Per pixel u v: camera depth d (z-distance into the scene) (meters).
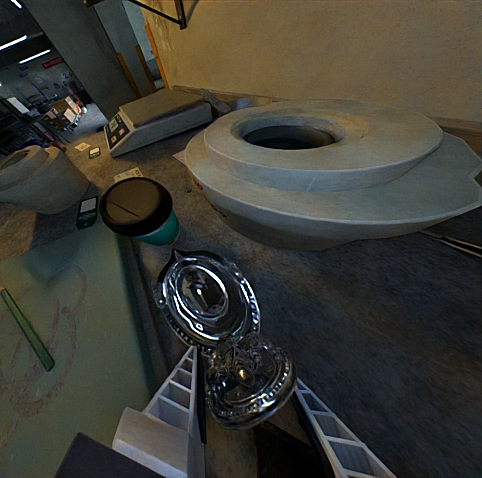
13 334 0.176
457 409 0.097
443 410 0.098
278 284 0.164
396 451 0.093
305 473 0.092
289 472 0.093
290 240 0.150
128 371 0.129
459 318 0.119
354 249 0.167
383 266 0.151
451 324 0.118
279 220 0.113
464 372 0.104
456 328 0.117
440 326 0.119
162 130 0.456
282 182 0.113
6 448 0.118
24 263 0.249
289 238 0.146
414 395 0.104
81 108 4.996
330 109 0.136
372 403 0.106
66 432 0.115
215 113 0.514
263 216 0.120
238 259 0.192
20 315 0.185
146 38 2.657
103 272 0.199
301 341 0.133
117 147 0.467
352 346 0.124
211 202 0.197
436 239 0.149
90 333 0.156
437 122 0.163
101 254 0.219
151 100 0.569
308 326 0.138
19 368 0.152
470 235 0.149
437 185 0.091
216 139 0.155
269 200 0.115
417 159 0.084
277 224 0.119
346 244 0.172
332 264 0.163
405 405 0.102
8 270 0.248
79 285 0.195
